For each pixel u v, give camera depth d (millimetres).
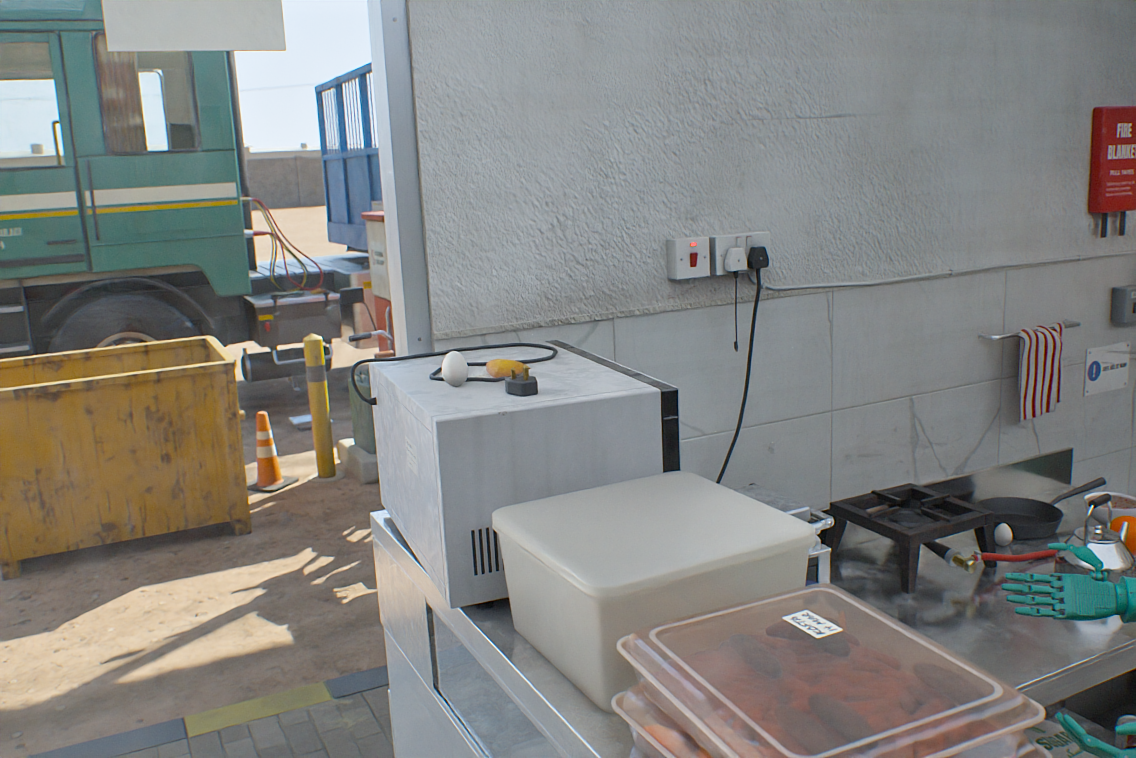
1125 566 2125
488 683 1698
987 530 2312
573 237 2044
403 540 1769
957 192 2506
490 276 1977
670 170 2120
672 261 2132
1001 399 2709
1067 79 2620
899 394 2532
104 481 4805
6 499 4622
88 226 6724
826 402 2426
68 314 7429
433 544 1502
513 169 1960
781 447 2386
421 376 1689
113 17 1648
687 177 2142
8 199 6477
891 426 2538
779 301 2309
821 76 2256
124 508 4890
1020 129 2571
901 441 2563
